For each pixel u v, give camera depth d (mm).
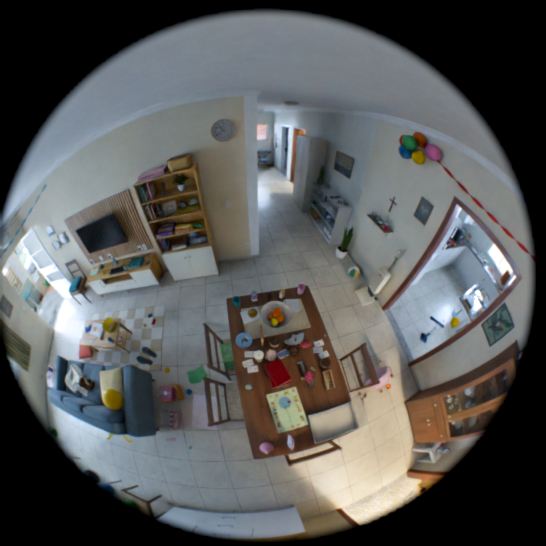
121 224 2120
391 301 2374
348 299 2759
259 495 892
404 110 761
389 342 2217
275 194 5214
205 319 2524
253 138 1774
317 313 1762
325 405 1172
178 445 1303
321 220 4111
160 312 2554
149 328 2356
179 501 625
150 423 1259
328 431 1010
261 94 1584
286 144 6884
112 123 981
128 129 1193
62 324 2091
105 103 384
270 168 7193
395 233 2108
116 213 1959
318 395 1237
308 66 487
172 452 1212
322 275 3091
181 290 2855
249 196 2409
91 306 2503
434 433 789
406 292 2821
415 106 521
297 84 957
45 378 1085
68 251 2015
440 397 959
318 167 3540
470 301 1632
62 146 534
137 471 814
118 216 2006
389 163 1798
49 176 905
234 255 3211
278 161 6744
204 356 2159
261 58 416
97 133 972
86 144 1004
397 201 1911
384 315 2532
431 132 882
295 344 1460
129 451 1022
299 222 4170
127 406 1122
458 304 2525
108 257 2457
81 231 1778
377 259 2617
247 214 2632
